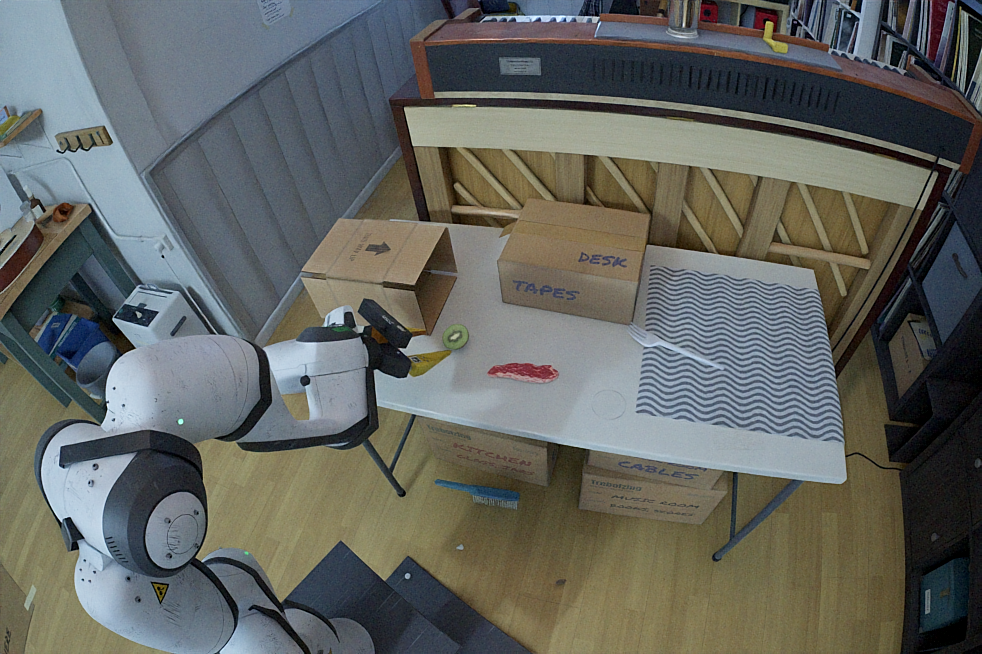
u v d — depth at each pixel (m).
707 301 1.069
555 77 0.971
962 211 1.124
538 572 1.395
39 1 0.822
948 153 0.748
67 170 1.446
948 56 1.059
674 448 0.851
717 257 1.160
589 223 1.083
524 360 1.020
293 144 2.106
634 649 1.202
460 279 1.200
